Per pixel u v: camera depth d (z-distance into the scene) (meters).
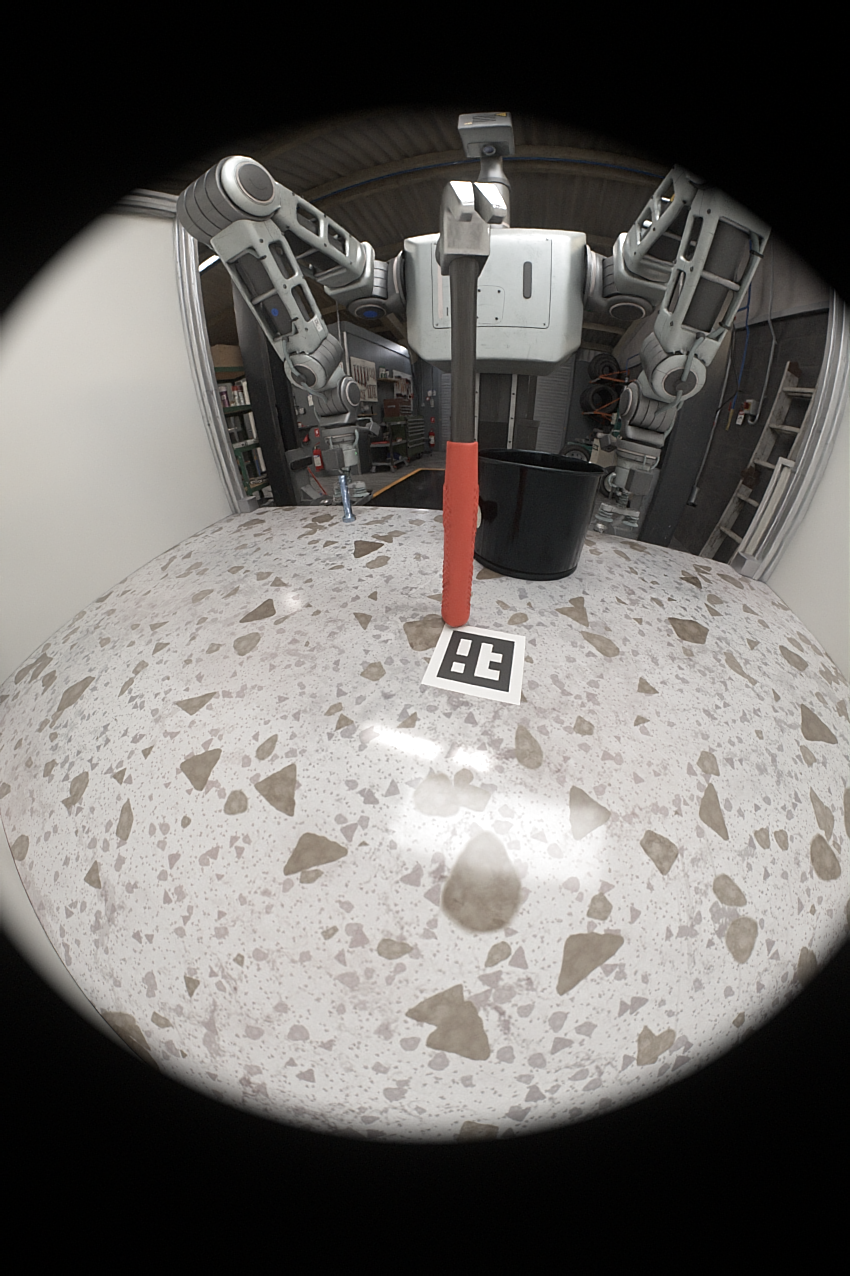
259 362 1.403
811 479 0.205
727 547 1.580
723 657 0.217
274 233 0.127
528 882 0.110
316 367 0.293
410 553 0.388
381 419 4.550
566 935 0.085
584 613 0.279
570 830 0.129
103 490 0.317
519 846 0.125
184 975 0.055
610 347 3.799
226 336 3.600
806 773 0.107
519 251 0.221
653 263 0.142
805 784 0.101
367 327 4.279
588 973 0.068
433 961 0.082
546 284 0.251
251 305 0.200
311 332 0.253
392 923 0.097
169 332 0.293
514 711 0.195
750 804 0.110
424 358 0.388
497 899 0.105
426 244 0.238
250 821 0.133
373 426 0.472
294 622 0.278
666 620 0.267
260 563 0.390
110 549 0.362
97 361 0.201
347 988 0.069
